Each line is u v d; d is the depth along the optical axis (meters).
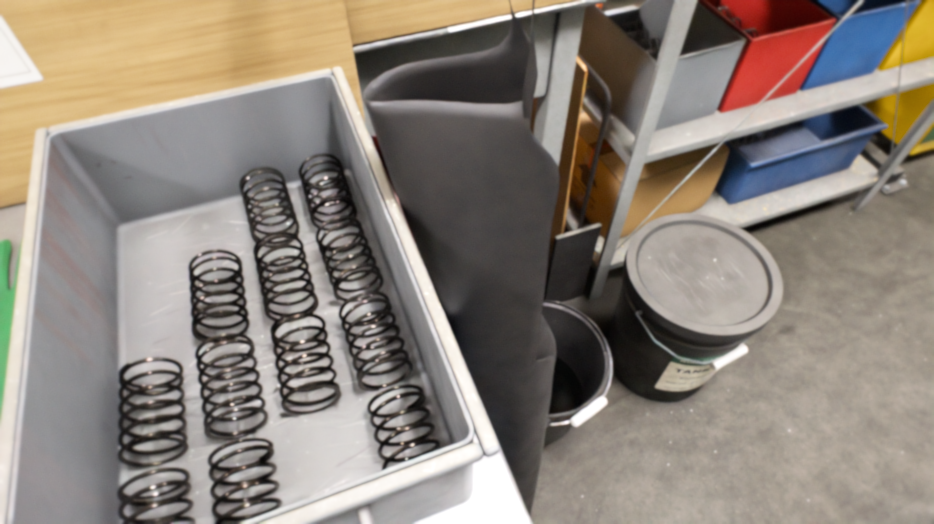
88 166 0.633
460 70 0.486
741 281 1.194
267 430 0.551
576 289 1.579
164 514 0.504
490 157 0.466
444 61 0.476
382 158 1.607
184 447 0.521
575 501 1.283
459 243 0.543
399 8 0.758
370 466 0.530
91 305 0.569
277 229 0.706
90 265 0.595
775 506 1.277
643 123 1.122
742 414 1.408
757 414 1.408
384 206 0.530
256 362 0.569
